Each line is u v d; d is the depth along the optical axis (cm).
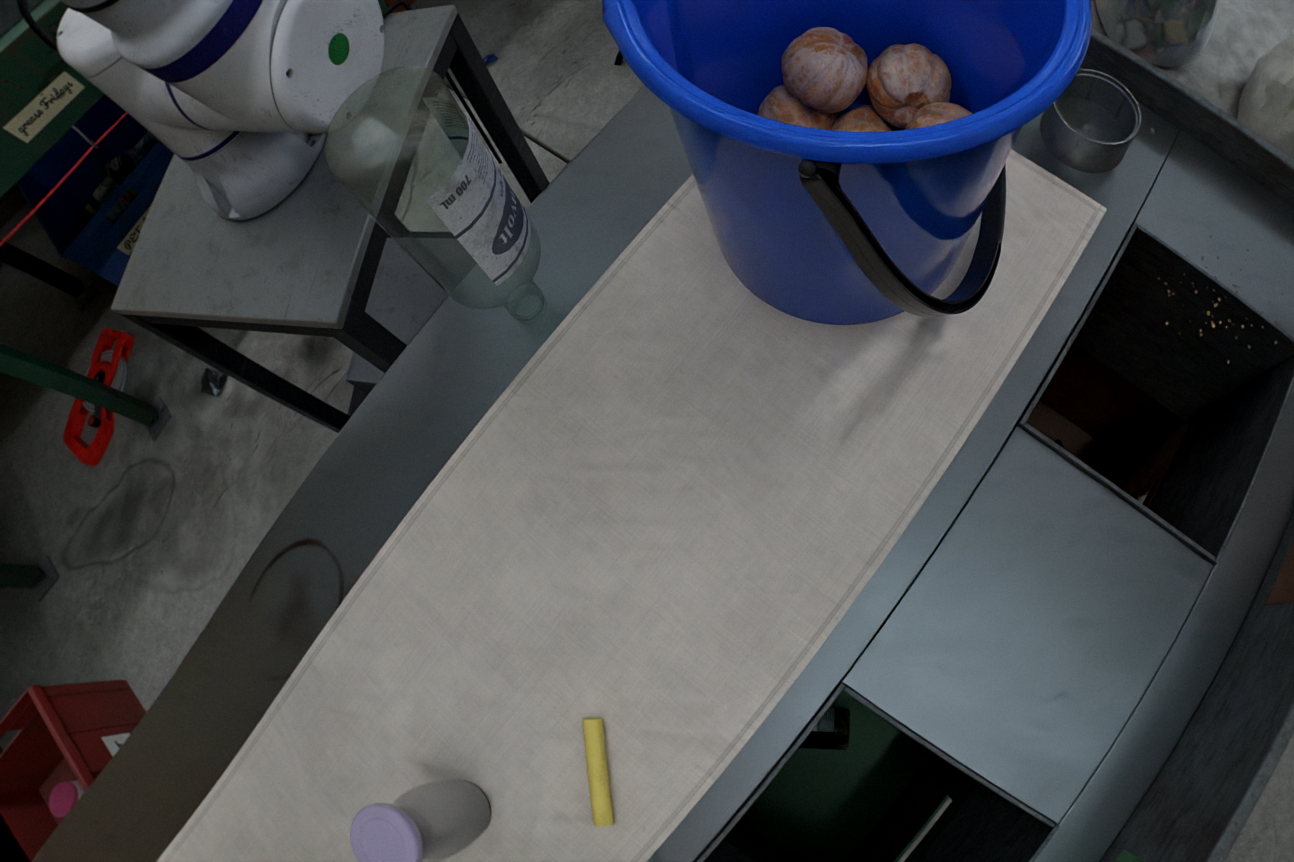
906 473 54.2
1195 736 43.8
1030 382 56.1
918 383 56.5
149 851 45.4
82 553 144.5
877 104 55.2
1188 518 60.6
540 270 62.1
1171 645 48.2
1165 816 39.9
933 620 50.5
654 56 35.6
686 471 55.2
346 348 159.3
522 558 53.6
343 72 58.0
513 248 47.7
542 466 56.0
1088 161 61.0
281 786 47.3
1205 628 48.3
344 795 47.1
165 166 155.5
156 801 46.9
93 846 45.6
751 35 54.9
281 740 48.7
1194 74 173.0
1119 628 49.1
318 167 76.2
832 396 56.5
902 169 36.5
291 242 72.8
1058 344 57.0
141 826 46.2
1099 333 76.7
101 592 140.7
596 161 65.6
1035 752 46.5
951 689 48.7
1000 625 50.0
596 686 50.0
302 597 53.2
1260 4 183.0
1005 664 49.0
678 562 52.9
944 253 50.6
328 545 54.7
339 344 159.8
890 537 52.6
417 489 56.0
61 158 168.1
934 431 55.1
